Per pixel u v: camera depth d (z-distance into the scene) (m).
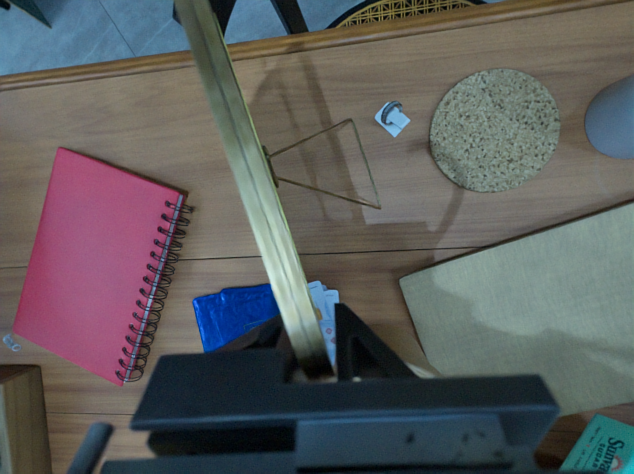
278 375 0.076
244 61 0.311
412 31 0.287
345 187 0.306
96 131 0.340
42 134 0.350
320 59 0.300
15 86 0.350
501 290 0.286
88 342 0.341
